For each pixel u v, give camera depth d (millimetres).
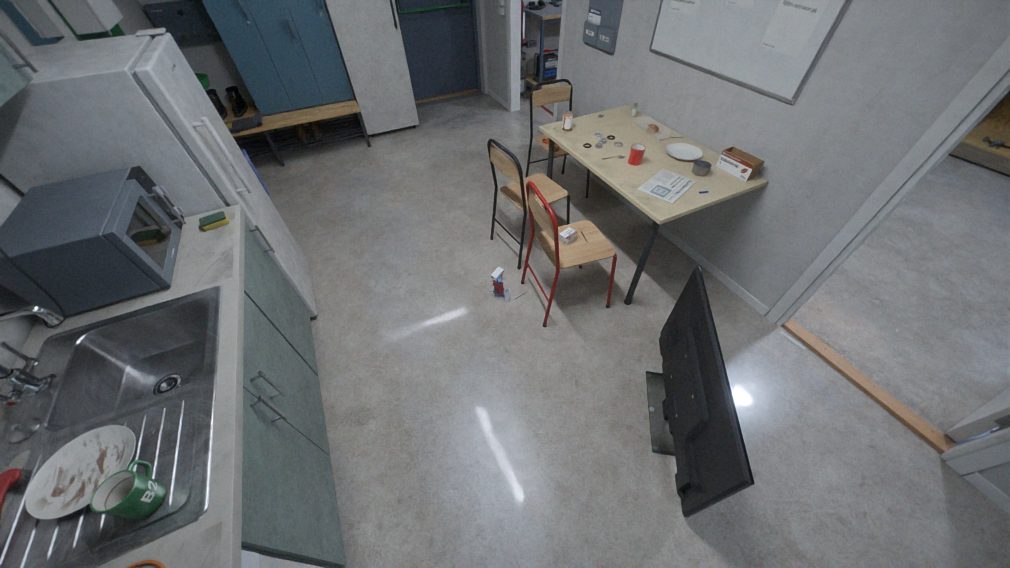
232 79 3595
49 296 1097
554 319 2264
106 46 1395
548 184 2481
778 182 1909
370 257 2688
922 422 1777
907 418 1781
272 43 3177
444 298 2400
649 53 2354
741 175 1944
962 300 2299
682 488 1506
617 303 2341
